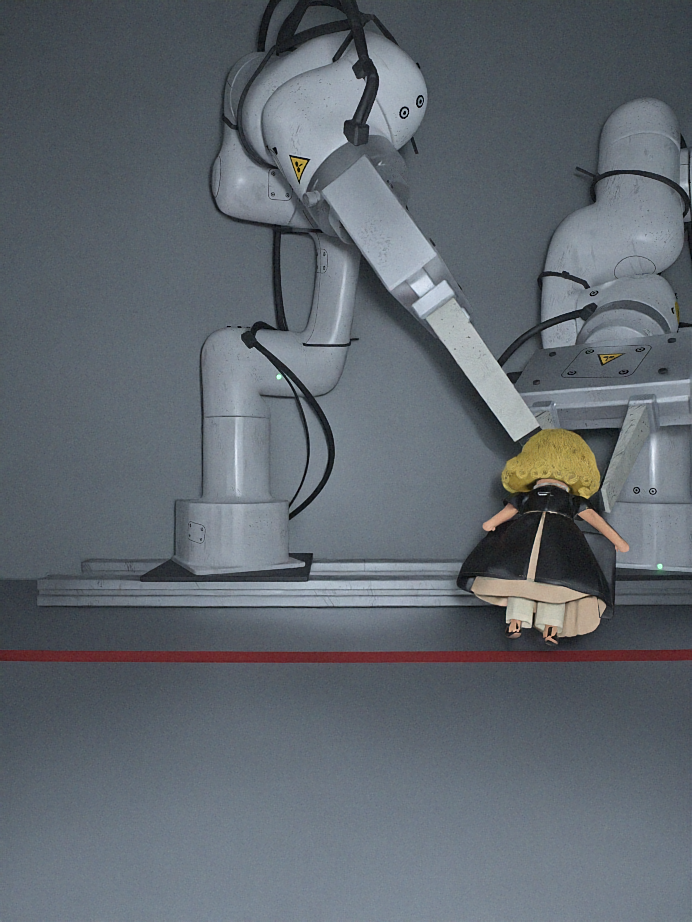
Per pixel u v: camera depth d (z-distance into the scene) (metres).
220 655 0.499
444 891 0.220
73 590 0.672
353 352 0.899
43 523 0.884
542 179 0.908
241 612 0.647
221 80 0.896
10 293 0.886
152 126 0.893
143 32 0.894
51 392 0.886
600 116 0.911
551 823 0.262
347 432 0.897
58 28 0.890
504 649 0.517
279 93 0.443
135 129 0.892
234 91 0.585
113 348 0.889
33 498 0.884
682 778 0.299
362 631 0.574
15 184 0.887
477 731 0.356
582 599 0.364
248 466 0.710
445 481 0.901
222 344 0.711
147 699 0.403
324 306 0.739
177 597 0.669
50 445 0.886
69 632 0.565
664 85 0.915
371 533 0.897
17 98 0.888
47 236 0.888
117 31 0.893
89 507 0.886
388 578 0.678
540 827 0.260
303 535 0.894
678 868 0.231
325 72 0.436
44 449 0.885
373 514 0.897
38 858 0.237
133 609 0.658
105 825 0.260
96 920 0.204
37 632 0.564
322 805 0.277
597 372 0.487
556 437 0.396
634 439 0.419
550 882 0.224
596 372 0.487
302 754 0.327
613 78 0.912
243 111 0.532
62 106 0.890
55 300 0.887
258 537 0.693
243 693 0.416
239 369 0.707
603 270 0.610
